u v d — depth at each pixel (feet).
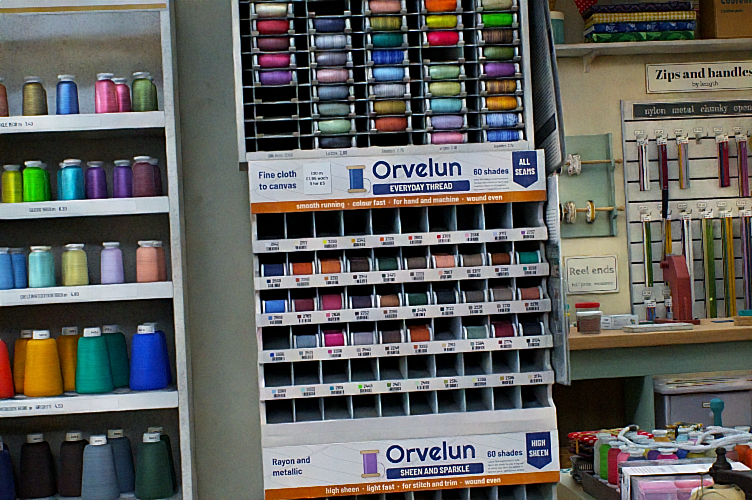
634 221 22.149
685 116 22.203
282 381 7.371
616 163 22.158
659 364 14.749
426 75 7.218
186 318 7.670
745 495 5.643
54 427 7.963
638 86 22.207
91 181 7.606
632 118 22.119
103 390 7.388
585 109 22.118
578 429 22.016
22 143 7.964
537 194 7.235
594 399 22.046
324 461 7.111
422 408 7.446
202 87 8.094
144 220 8.026
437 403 7.533
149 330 7.463
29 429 7.949
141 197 7.362
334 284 7.136
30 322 7.957
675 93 22.265
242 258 8.105
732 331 14.709
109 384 7.423
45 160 7.975
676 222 22.183
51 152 7.979
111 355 7.682
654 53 22.204
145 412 8.015
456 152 7.217
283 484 7.089
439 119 7.221
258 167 7.095
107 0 7.348
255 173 7.093
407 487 7.152
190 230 8.078
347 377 7.353
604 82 22.153
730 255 21.949
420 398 7.642
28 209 7.302
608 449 7.638
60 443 7.966
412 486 7.154
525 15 7.271
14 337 7.947
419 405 7.505
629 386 21.769
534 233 7.242
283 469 7.090
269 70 7.838
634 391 21.501
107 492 7.403
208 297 8.083
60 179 7.578
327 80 7.174
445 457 7.173
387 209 7.762
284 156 7.128
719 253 22.246
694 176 22.220
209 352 8.080
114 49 8.021
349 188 7.140
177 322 7.372
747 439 7.280
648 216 21.894
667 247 21.922
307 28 7.224
